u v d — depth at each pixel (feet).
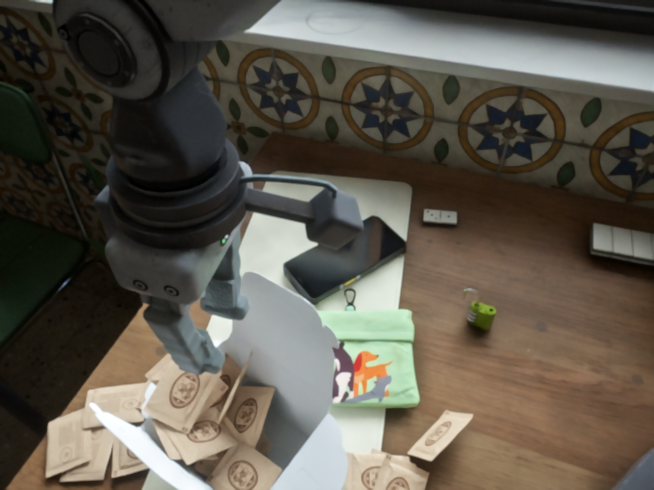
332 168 2.739
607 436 1.736
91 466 1.732
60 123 3.972
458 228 2.405
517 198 2.519
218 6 0.519
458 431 1.644
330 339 1.384
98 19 0.553
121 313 5.151
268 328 1.560
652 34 2.372
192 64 0.651
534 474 1.666
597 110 2.328
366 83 2.680
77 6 0.559
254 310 1.563
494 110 2.519
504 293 2.146
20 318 3.404
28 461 1.774
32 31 3.339
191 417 1.562
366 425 1.786
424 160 2.906
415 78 2.553
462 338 2.014
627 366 1.901
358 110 2.825
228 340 1.709
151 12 0.557
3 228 3.942
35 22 3.268
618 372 1.887
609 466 1.672
